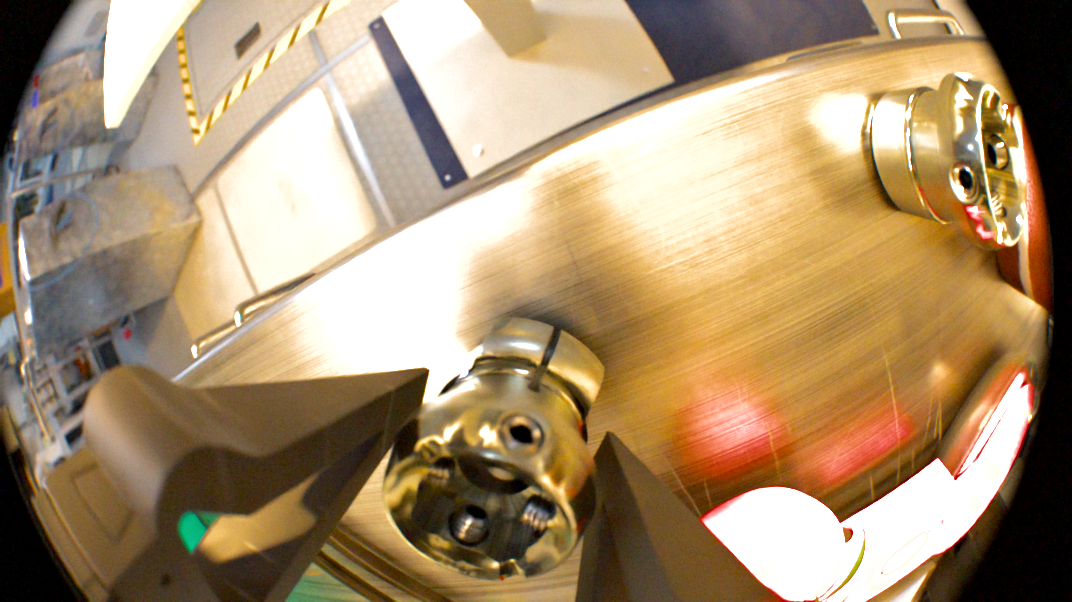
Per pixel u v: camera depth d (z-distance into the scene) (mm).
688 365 106
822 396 102
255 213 1128
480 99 924
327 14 914
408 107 966
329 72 967
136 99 1000
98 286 786
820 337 97
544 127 921
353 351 123
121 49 109
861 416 101
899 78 68
